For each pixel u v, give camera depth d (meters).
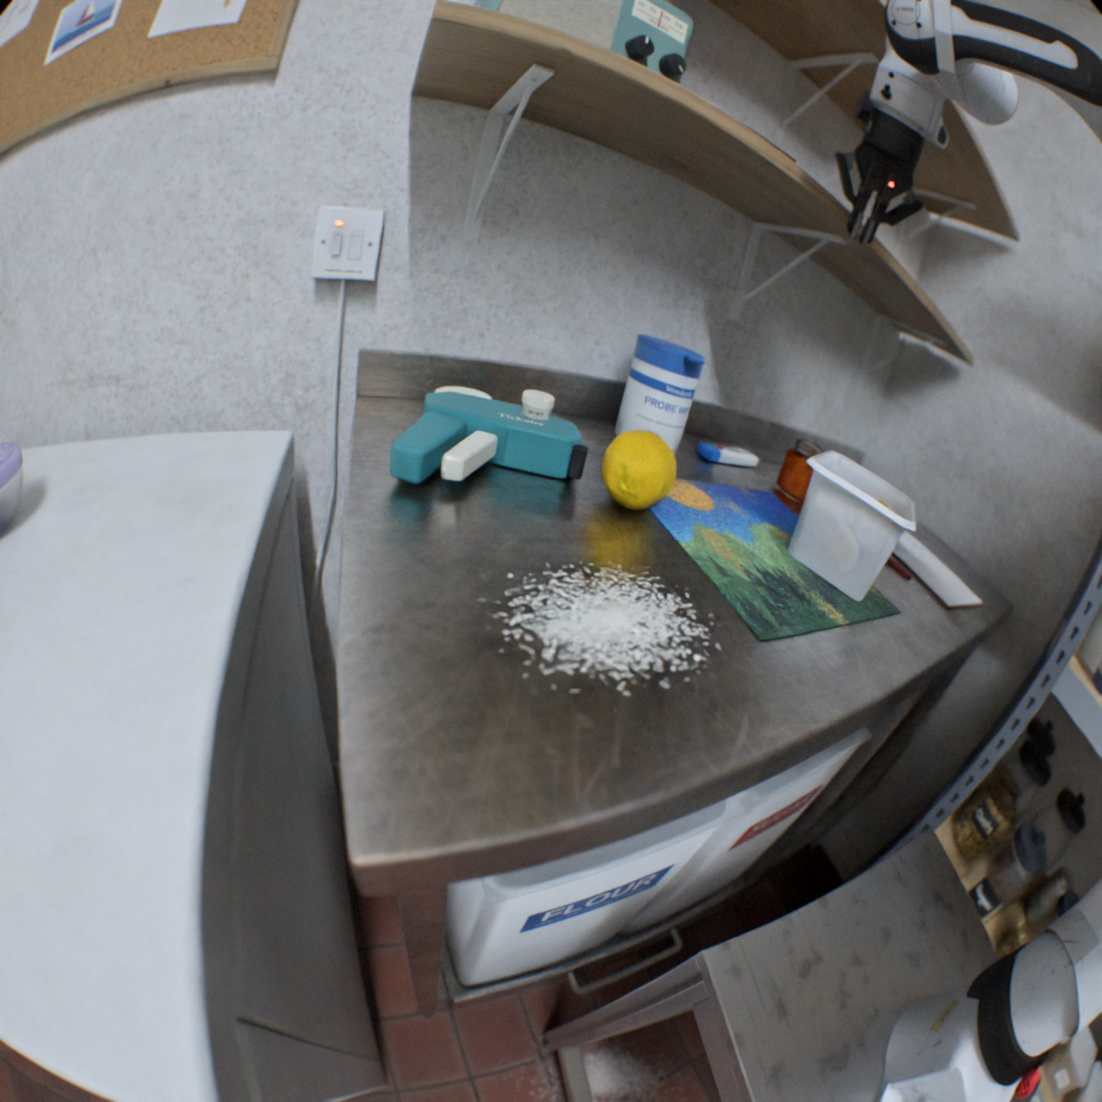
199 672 0.221
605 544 0.399
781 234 0.640
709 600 0.367
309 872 0.411
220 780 0.198
